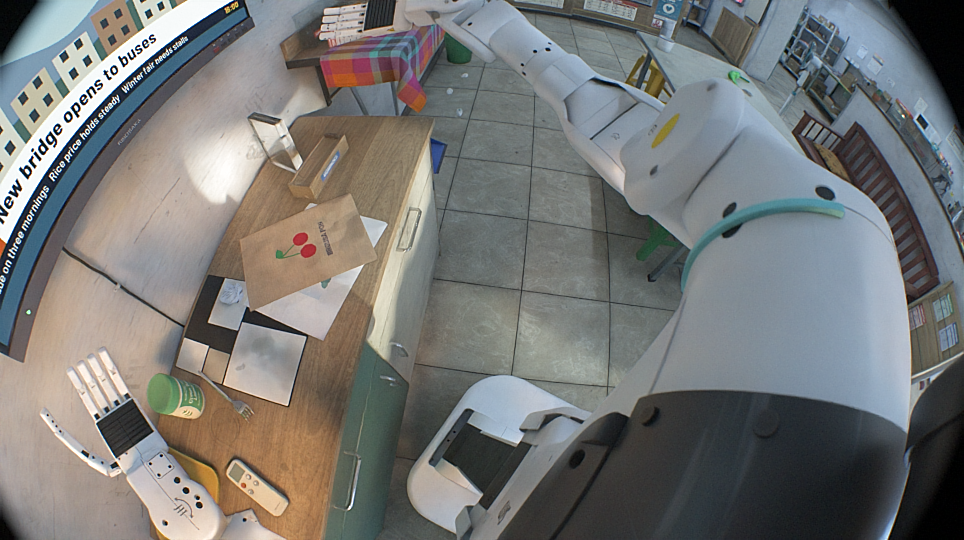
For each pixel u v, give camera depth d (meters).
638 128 0.351
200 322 0.627
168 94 0.344
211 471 0.487
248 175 0.793
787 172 0.078
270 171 0.821
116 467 0.216
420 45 0.848
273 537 0.255
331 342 0.619
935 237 0.657
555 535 0.071
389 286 0.823
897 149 0.928
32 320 0.178
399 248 0.827
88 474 0.289
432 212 1.218
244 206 0.769
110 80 0.222
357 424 0.694
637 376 0.114
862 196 0.057
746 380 0.057
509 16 0.380
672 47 1.350
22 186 0.138
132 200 0.435
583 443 0.098
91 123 0.223
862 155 1.398
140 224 0.469
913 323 0.850
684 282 0.126
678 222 0.164
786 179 0.077
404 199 0.768
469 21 0.399
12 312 0.143
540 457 0.250
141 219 0.469
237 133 0.697
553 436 0.306
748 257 0.077
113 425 0.243
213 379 0.573
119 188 0.394
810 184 0.069
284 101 0.846
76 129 0.200
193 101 0.512
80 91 0.179
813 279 0.056
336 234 0.722
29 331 0.172
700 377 0.070
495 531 0.190
